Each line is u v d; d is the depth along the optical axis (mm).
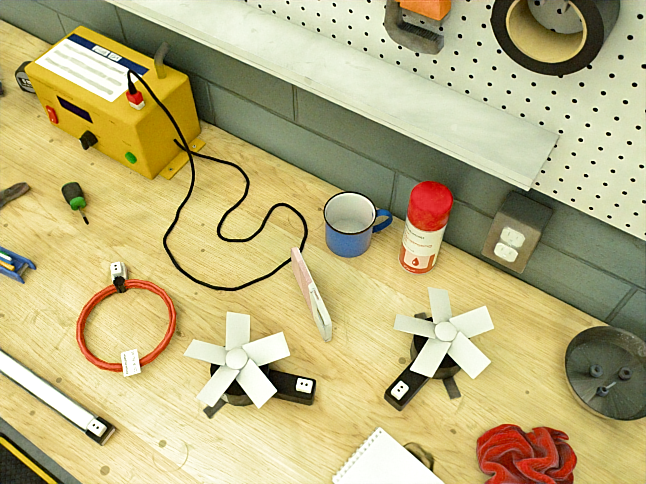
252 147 1218
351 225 1109
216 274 1058
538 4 653
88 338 993
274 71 828
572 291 998
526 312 1014
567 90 709
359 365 965
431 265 1041
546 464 836
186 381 952
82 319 991
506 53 662
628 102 675
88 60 1140
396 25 732
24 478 1722
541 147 750
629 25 613
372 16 794
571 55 618
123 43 1227
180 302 1028
